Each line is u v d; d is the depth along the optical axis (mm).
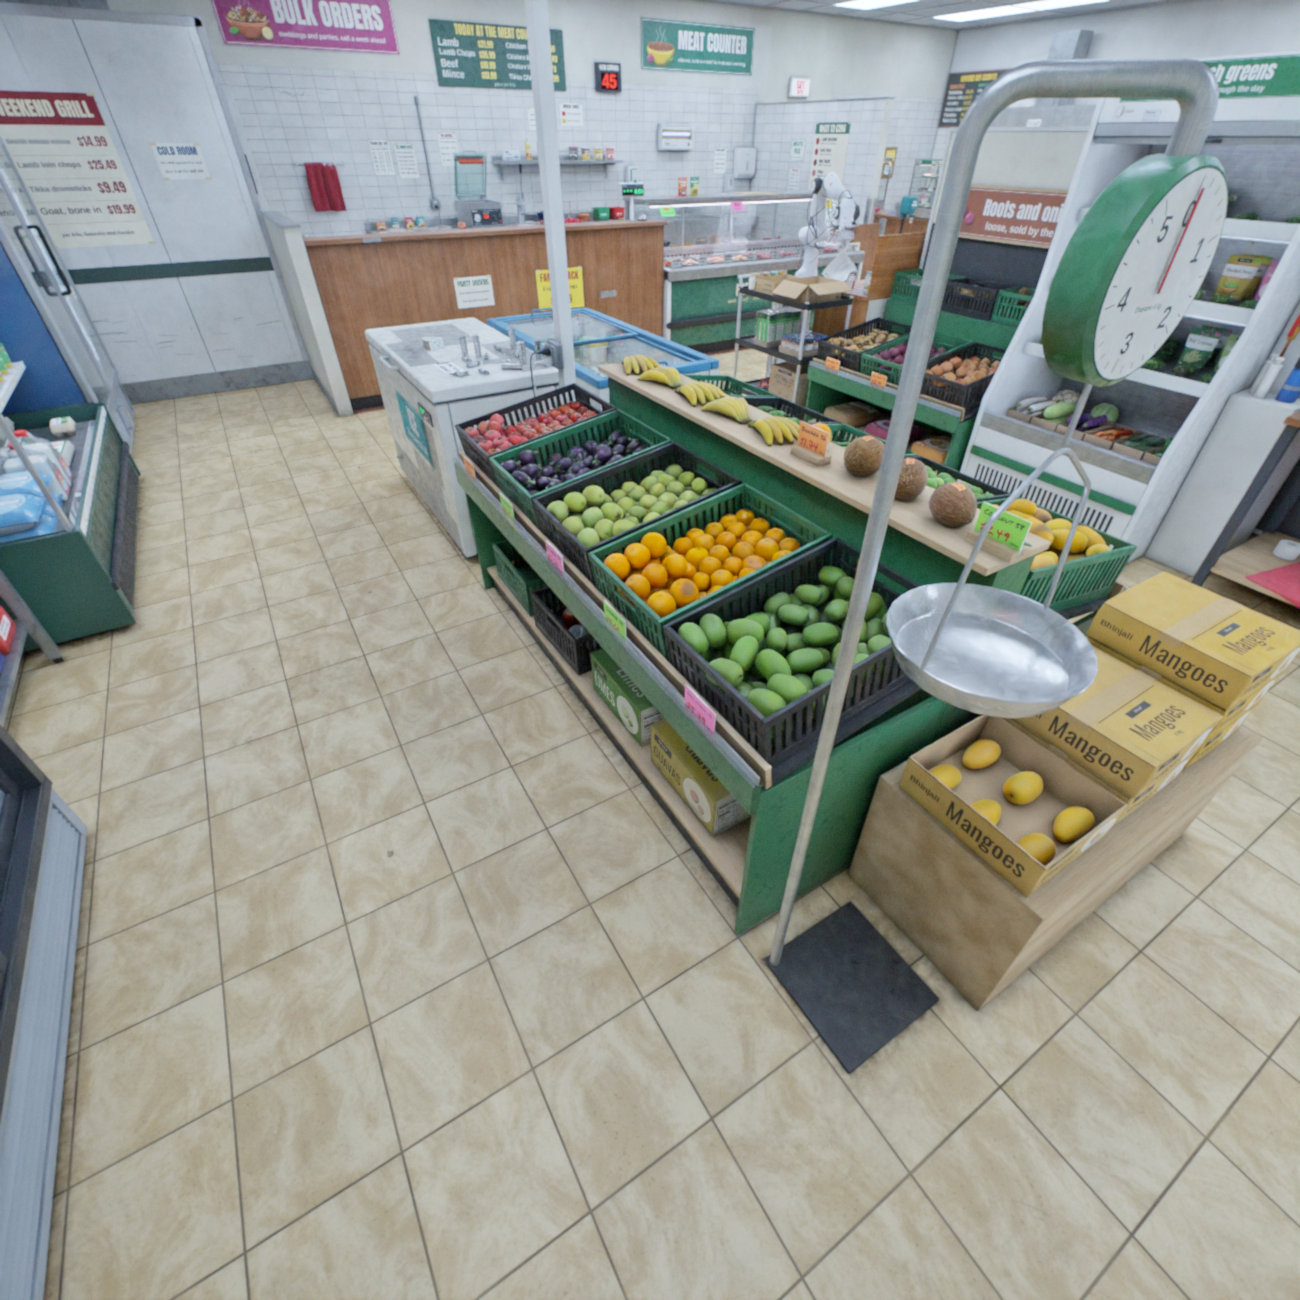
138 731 2381
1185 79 581
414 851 1989
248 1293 1228
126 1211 1320
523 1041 1573
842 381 4260
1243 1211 1331
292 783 2195
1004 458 3595
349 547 3456
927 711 1650
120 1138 1416
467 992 1662
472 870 1939
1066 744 1558
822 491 1829
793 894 1493
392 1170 1375
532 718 2448
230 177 4877
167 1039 1571
